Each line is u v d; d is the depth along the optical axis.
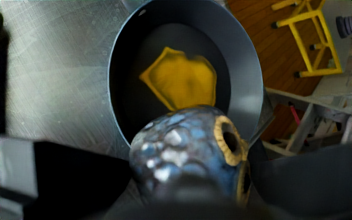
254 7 1.615
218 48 0.279
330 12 1.388
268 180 0.098
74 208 0.071
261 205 0.404
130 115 0.218
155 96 0.232
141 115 0.224
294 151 0.956
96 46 0.203
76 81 0.194
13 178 0.054
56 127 0.184
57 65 0.184
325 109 1.021
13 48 0.162
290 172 0.080
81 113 0.196
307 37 2.106
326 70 1.600
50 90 0.181
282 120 1.790
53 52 0.182
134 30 0.202
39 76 0.176
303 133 1.006
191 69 0.256
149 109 0.229
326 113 1.031
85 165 0.080
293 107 1.182
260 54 1.633
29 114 0.171
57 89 0.185
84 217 0.077
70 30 0.190
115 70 0.190
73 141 0.192
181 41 0.250
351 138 0.888
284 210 0.081
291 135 1.691
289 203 0.078
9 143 0.054
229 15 0.239
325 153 0.060
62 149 0.067
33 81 0.173
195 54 0.260
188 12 0.235
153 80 0.231
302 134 0.997
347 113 0.921
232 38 0.263
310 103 1.070
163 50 0.238
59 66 0.185
